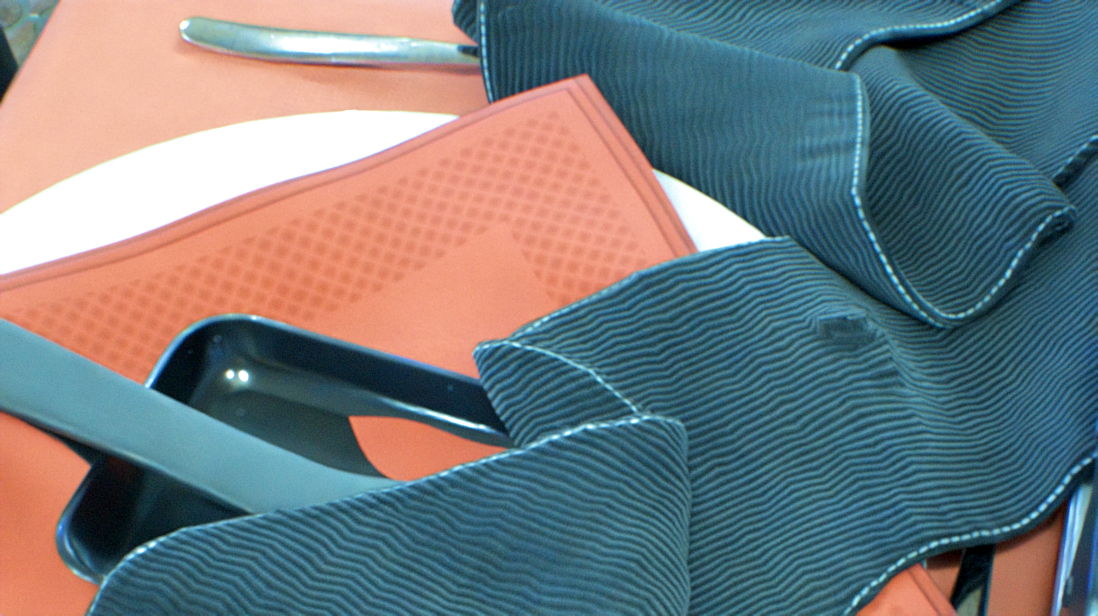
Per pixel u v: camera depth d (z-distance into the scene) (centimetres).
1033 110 62.7
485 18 61.8
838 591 50.9
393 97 64.0
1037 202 56.3
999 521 52.6
